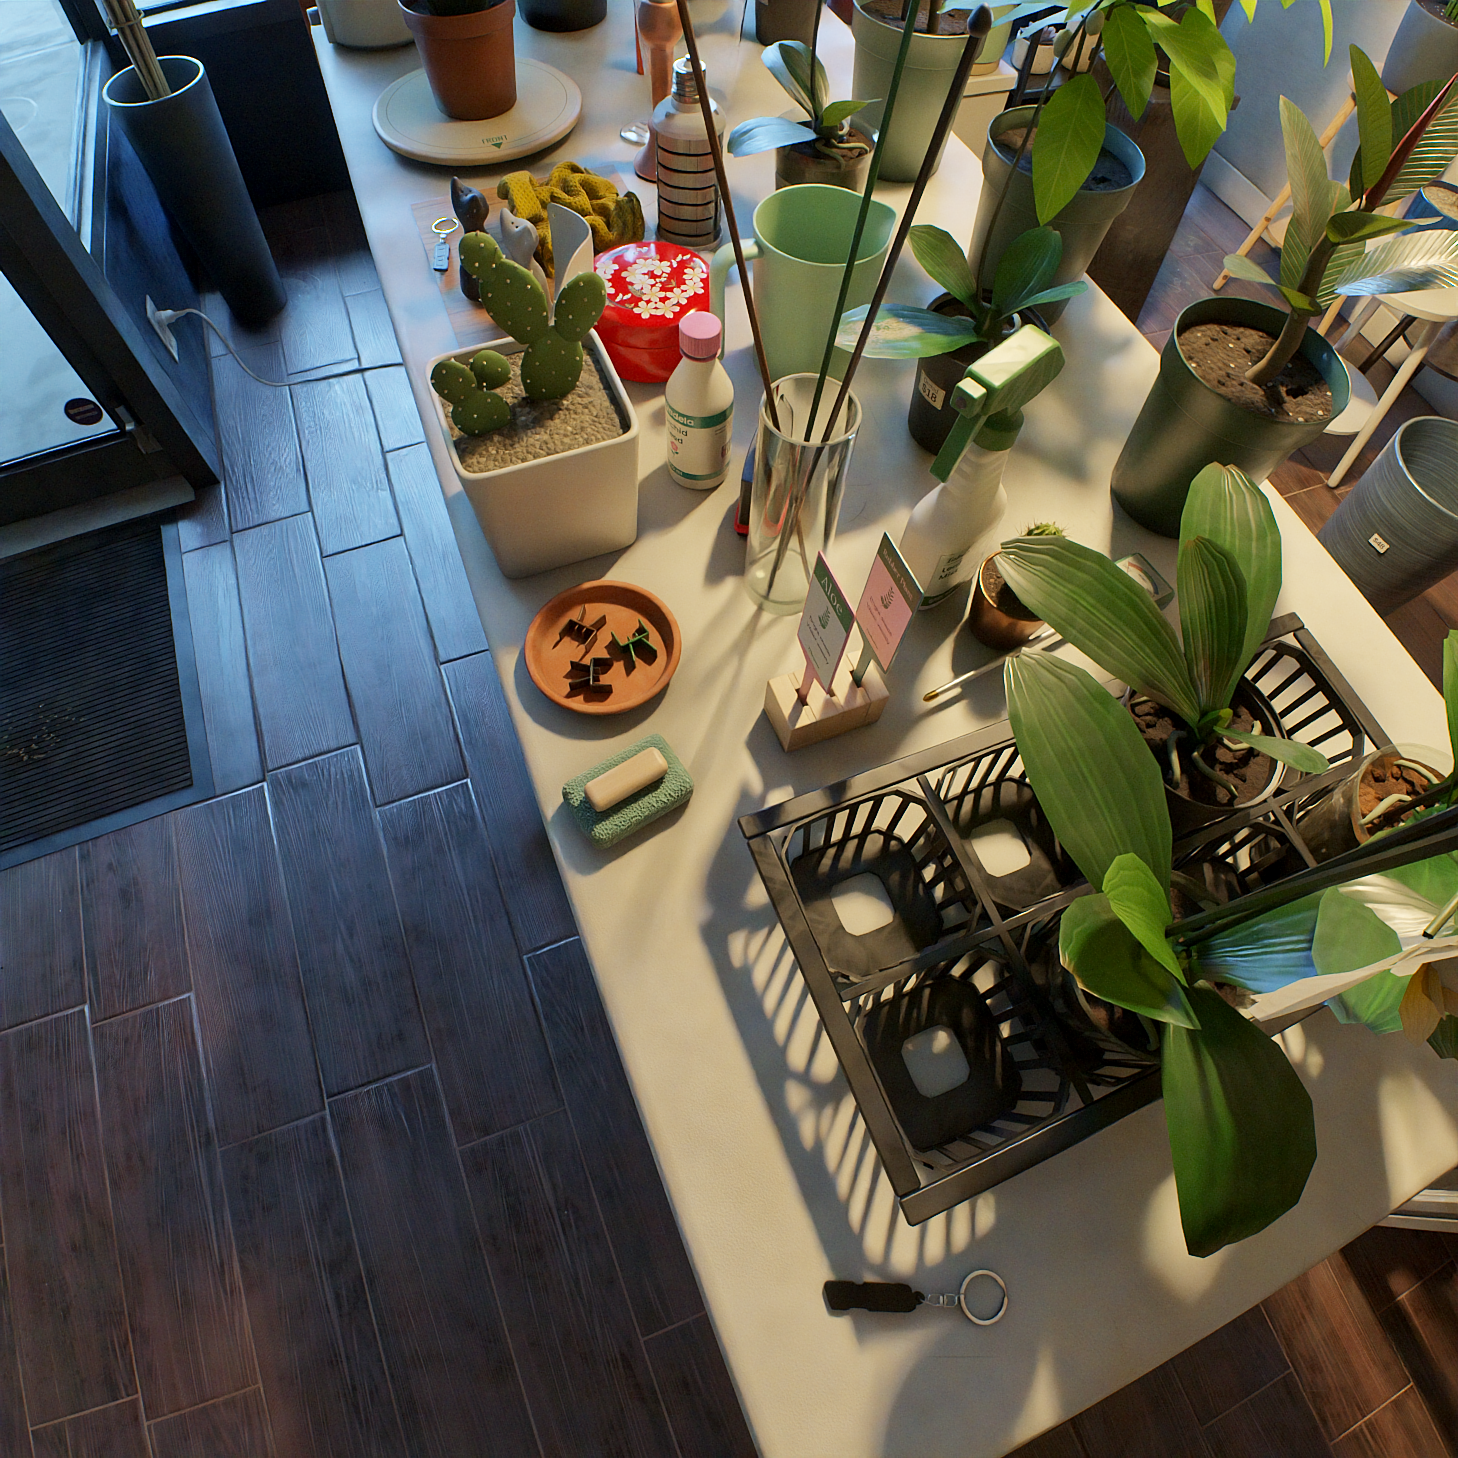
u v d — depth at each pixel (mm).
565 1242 1093
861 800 537
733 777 607
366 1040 1196
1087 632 474
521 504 594
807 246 750
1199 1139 393
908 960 528
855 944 553
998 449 541
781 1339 454
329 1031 1199
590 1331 1047
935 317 665
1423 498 1182
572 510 622
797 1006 538
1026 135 545
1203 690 490
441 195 909
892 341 632
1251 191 2197
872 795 537
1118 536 727
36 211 1106
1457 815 289
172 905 1267
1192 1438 1009
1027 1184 495
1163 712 531
